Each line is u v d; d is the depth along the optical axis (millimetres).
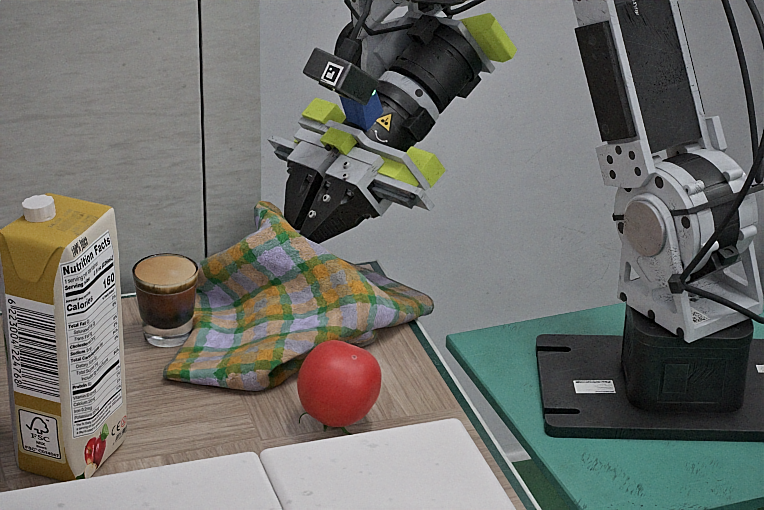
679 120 1391
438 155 2436
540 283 2579
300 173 1580
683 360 1399
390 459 805
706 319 1388
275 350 1453
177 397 1451
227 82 1573
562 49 2418
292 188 1581
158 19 1526
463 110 2416
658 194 1370
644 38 1377
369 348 1517
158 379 1472
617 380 1456
